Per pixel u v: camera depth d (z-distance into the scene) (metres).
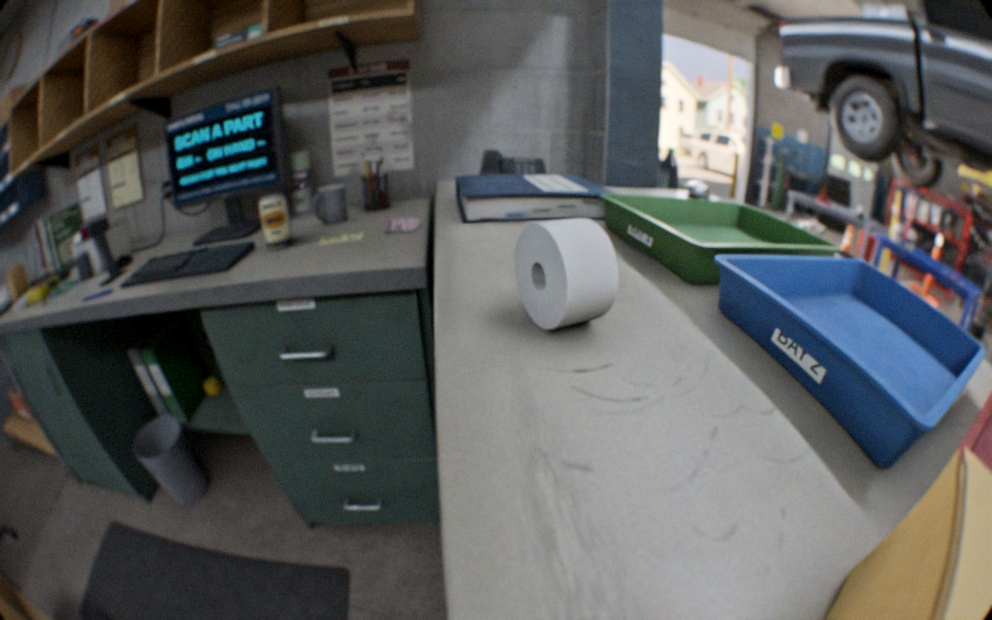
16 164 0.468
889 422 0.150
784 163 5.850
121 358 0.978
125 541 0.751
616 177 1.084
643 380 0.279
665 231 0.453
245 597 0.759
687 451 0.212
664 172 1.341
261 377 0.728
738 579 0.128
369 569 0.951
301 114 0.989
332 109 0.999
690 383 0.272
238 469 1.236
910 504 0.117
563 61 1.024
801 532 0.140
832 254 0.456
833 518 0.139
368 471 0.903
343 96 0.986
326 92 0.971
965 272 3.888
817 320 0.347
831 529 0.133
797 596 0.106
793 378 0.265
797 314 0.246
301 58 0.899
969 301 0.739
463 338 0.337
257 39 0.625
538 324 0.354
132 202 0.954
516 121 1.107
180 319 1.177
